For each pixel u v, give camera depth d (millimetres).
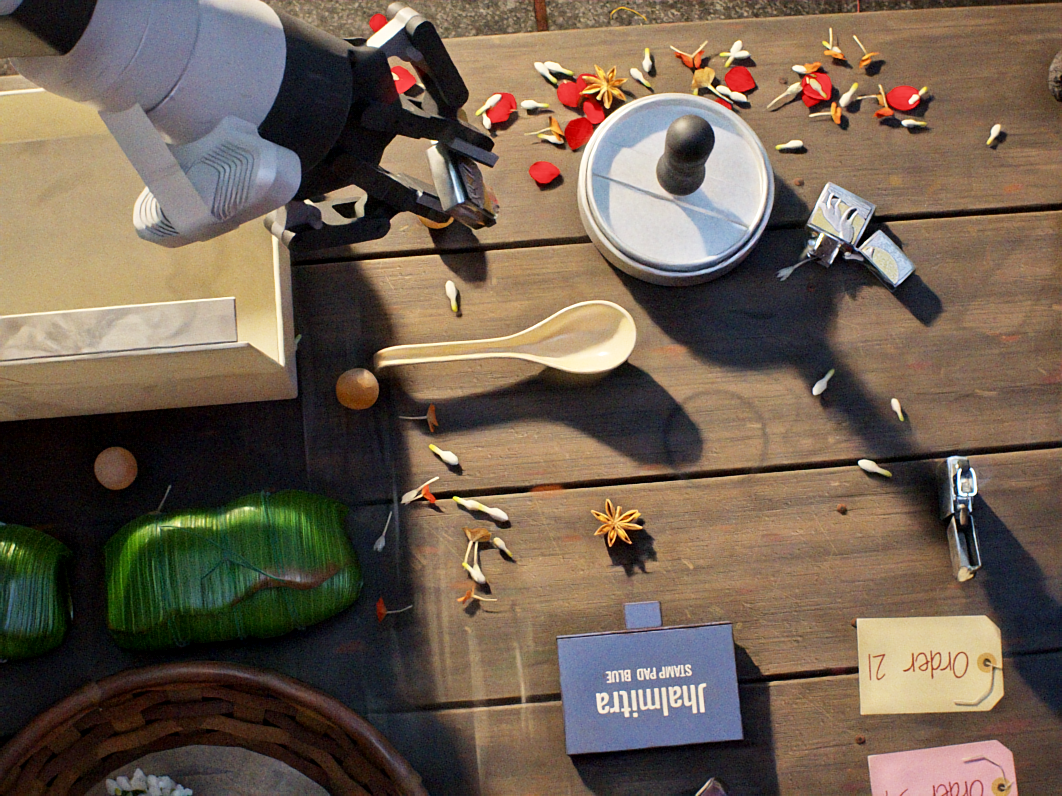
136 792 1129
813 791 1175
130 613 1156
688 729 1165
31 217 1248
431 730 1181
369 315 1241
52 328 936
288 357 1177
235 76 793
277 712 1154
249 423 1224
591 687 1170
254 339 1231
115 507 1210
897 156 1271
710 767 1178
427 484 1213
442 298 1244
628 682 1171
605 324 1219
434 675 1189
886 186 1266
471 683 1188
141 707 1151
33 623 1154
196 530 1155
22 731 1122
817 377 1236
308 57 826
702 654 1176
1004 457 1225
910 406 1232
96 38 739
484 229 1255
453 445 1222
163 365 1016
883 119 1277
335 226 910
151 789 1121
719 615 1200
